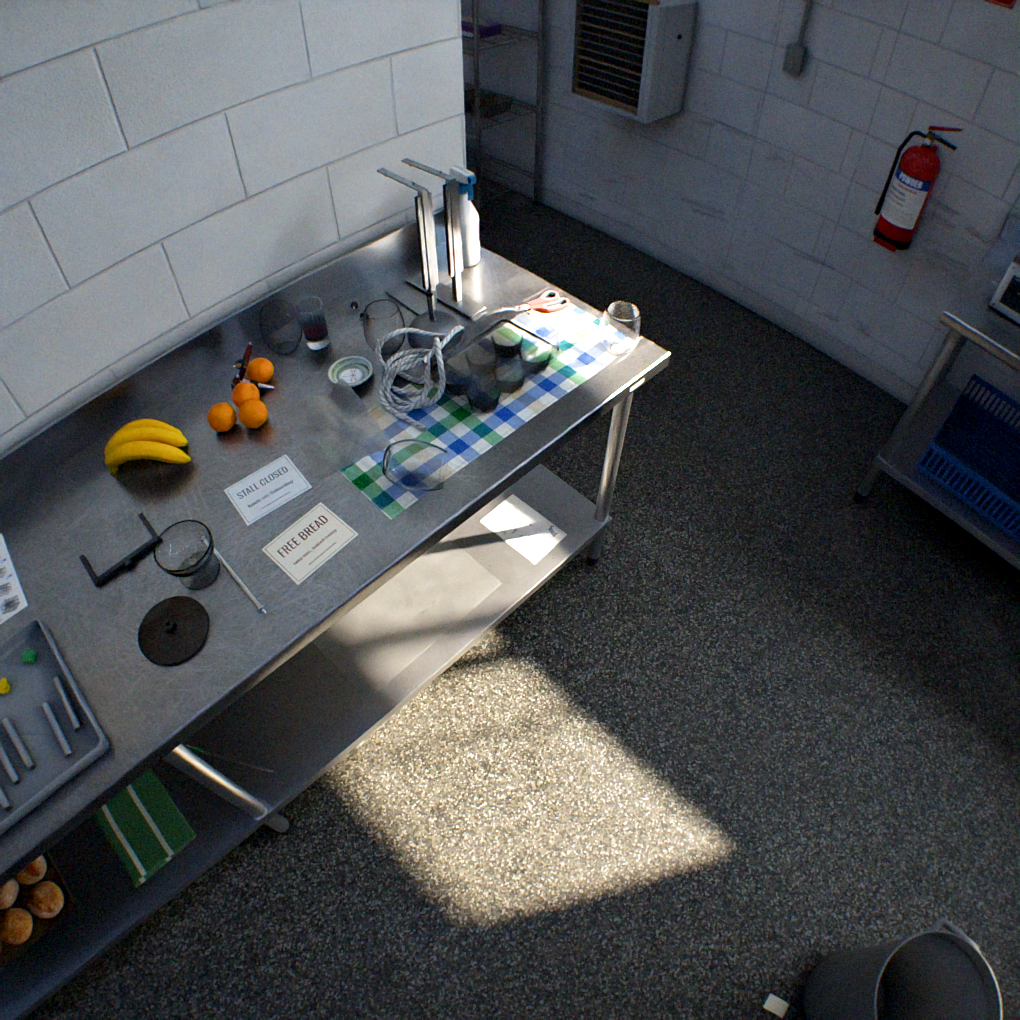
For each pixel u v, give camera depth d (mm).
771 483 2392
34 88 839
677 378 2717
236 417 1319
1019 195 1800
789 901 1560
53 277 1066
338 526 1186
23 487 1237
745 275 2921
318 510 1207
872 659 1972
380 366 1438
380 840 1676
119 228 1109
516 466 1270
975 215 1964
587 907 1575
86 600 1091
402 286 1603
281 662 1065
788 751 1809
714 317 2972
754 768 1784
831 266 2559
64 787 894
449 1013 1418
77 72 872
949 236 2089
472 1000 1438
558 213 3513
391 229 1616
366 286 1618
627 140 2911
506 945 1520
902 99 1903
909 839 1633
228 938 1503
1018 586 2118
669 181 2896
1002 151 1757
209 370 1442
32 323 1086
